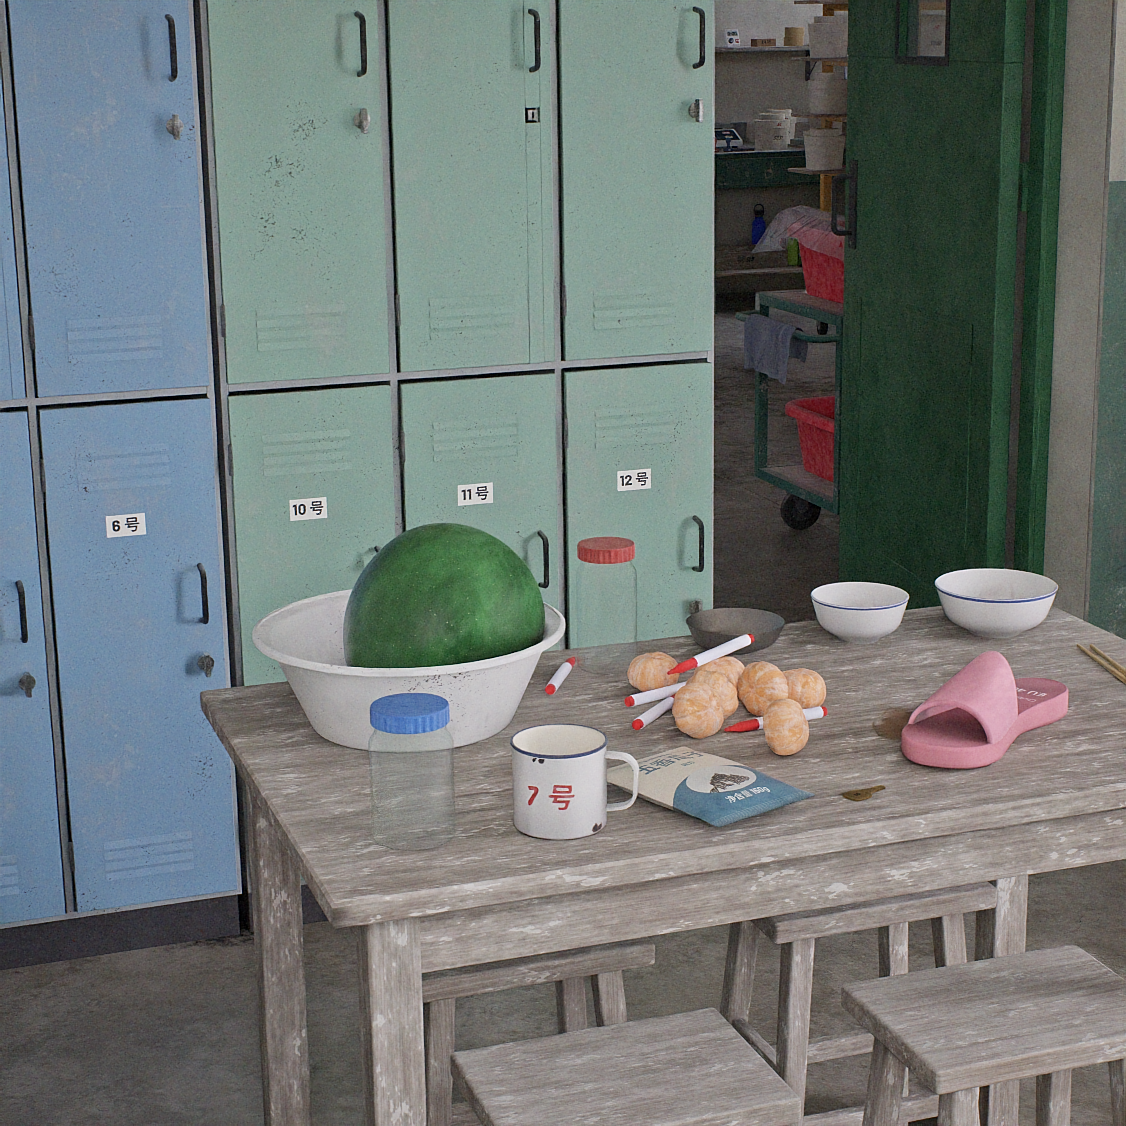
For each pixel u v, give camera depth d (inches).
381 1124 78.44
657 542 144.21
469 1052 87.74
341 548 136.90
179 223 128.82
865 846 80.79
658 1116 82.45
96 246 127.51
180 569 133.71
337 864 77.59
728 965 108.21
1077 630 105.19
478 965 95.73
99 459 130.47
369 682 86.70
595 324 139.10
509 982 95.66
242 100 128.40
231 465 133.04
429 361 136.00
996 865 85.60
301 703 90.77
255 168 129.58
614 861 77.49
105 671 133.61
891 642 103.65
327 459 135.09
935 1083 85.83
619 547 98.16
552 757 78.57
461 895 75.63
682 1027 89.62
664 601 145.39
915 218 195.32
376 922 74.83
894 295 201.52
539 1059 87.07
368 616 89.13
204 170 130.59
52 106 124.86
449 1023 96.06
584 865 77.17
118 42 125.27
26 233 126.02
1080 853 86.85
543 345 138.30
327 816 82.24
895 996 92.14
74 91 125.08
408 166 132.68
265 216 130.44
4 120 125.37
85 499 130.74
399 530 138.51
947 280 189.29
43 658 132.12
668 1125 81.93
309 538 136.04
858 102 206.96
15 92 124.03
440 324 135.60
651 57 136.28
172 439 131.68
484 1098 84.01
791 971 101.49
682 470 143.61
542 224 136.42
